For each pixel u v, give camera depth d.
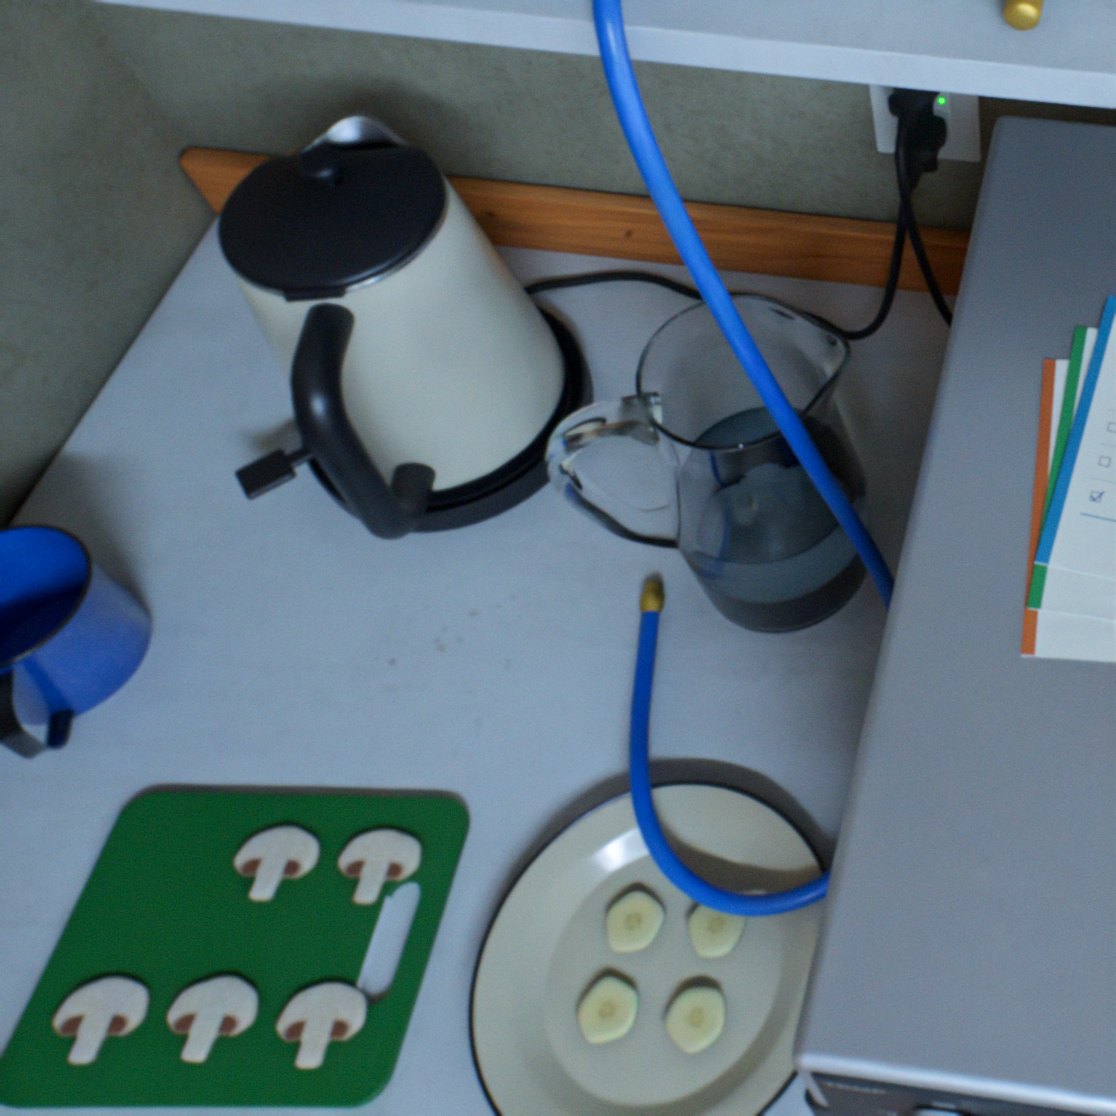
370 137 0.880
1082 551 0.581
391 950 0.792
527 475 0.943
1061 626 0.563
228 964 0.783
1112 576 0.574
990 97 0.919
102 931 0.794
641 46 0.580
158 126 1.043
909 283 1.056
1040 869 0.508
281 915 0.797
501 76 0.967
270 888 0.801
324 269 0.793
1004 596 0.571
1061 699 0.546
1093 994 0.484
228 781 0.847
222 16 0.959
